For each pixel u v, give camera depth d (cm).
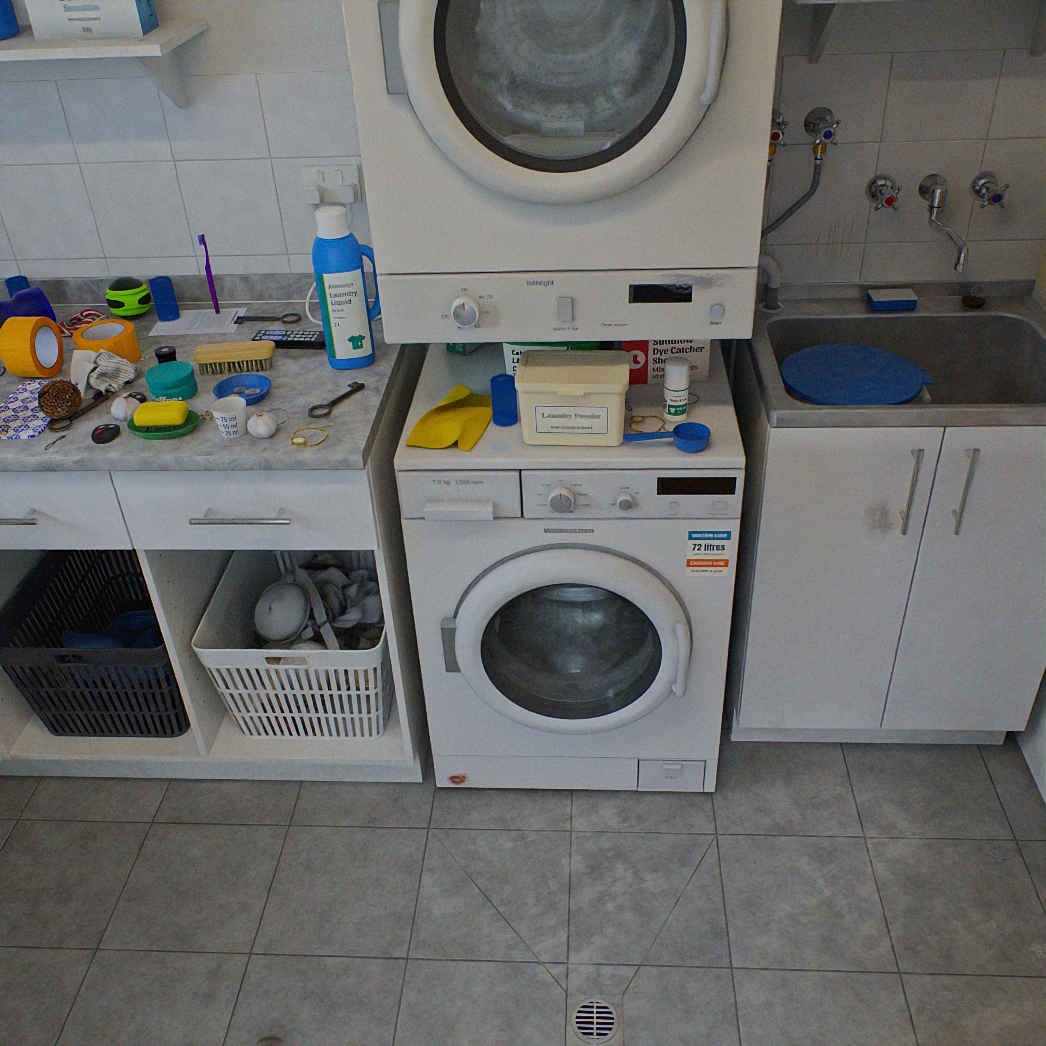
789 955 191.5
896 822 215.0
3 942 200.6
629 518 182.6
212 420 182.0
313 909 203.7
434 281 164.7
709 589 190.2
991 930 193.9
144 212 216.9
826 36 181.7
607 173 149.4
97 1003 189.4
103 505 182.2
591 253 161.0
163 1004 188.7
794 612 204.2
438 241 161.4
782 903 200.5
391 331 170.1
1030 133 197.9
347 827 219.9
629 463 175.6
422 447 181.2
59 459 174.5
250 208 215.1
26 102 205.5
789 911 199.0
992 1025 179.1
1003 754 228.8
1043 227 207.8
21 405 188.8
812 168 203.9
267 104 203.0
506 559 190.1
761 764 229.3
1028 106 195.1
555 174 150.4
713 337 167.4
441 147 149.6
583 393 171.2
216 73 200.6
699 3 136.0
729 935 195.3
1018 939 192.2
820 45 185.1
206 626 214.4
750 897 201.8
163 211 216.6
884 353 204.3
